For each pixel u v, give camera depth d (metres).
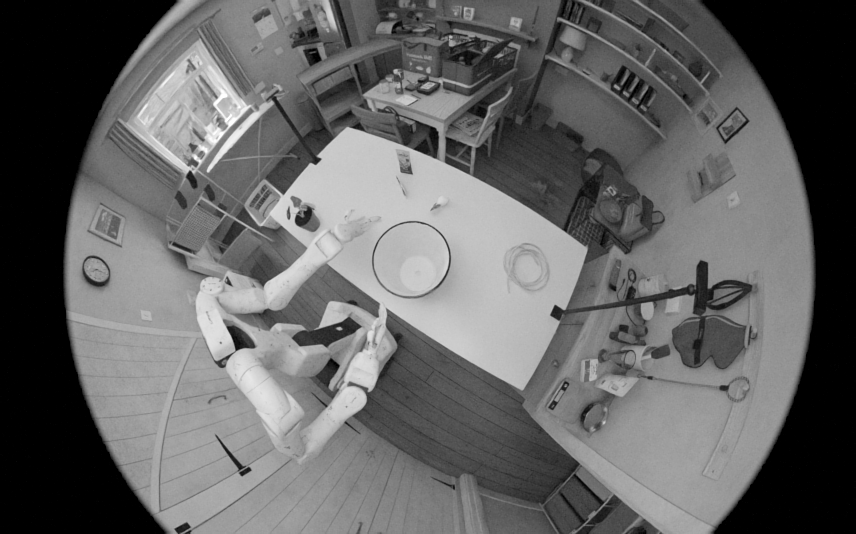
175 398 0.330
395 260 0.896
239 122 1.265
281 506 0.356
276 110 1.588
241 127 1.234
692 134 0.610
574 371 0.776
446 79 1.220
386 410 1.499
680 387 0.389
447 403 1.515
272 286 0.630
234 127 1.247
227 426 0.515
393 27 1.525
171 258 0.860
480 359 0.892
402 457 1.307
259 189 1.766
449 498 1.020
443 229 1.030
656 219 1.032
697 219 0.591
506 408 1.493
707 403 0.219
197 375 0.567
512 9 0.850
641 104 0.964
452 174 1.106
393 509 0.720
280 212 1.079
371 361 0.617
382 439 1.406
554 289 0.958
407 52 1.206
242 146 1.499
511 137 2.112
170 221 0.909
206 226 1.024
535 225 1.034
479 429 1.454
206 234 1.065
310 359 0.687
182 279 0.899
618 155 1.819
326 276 1.757
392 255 0.858
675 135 0.858
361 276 0.981
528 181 1.962
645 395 0.551
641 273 0.871
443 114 1.239
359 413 1.487
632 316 0.820
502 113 1.642
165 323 0.525
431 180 1.097
